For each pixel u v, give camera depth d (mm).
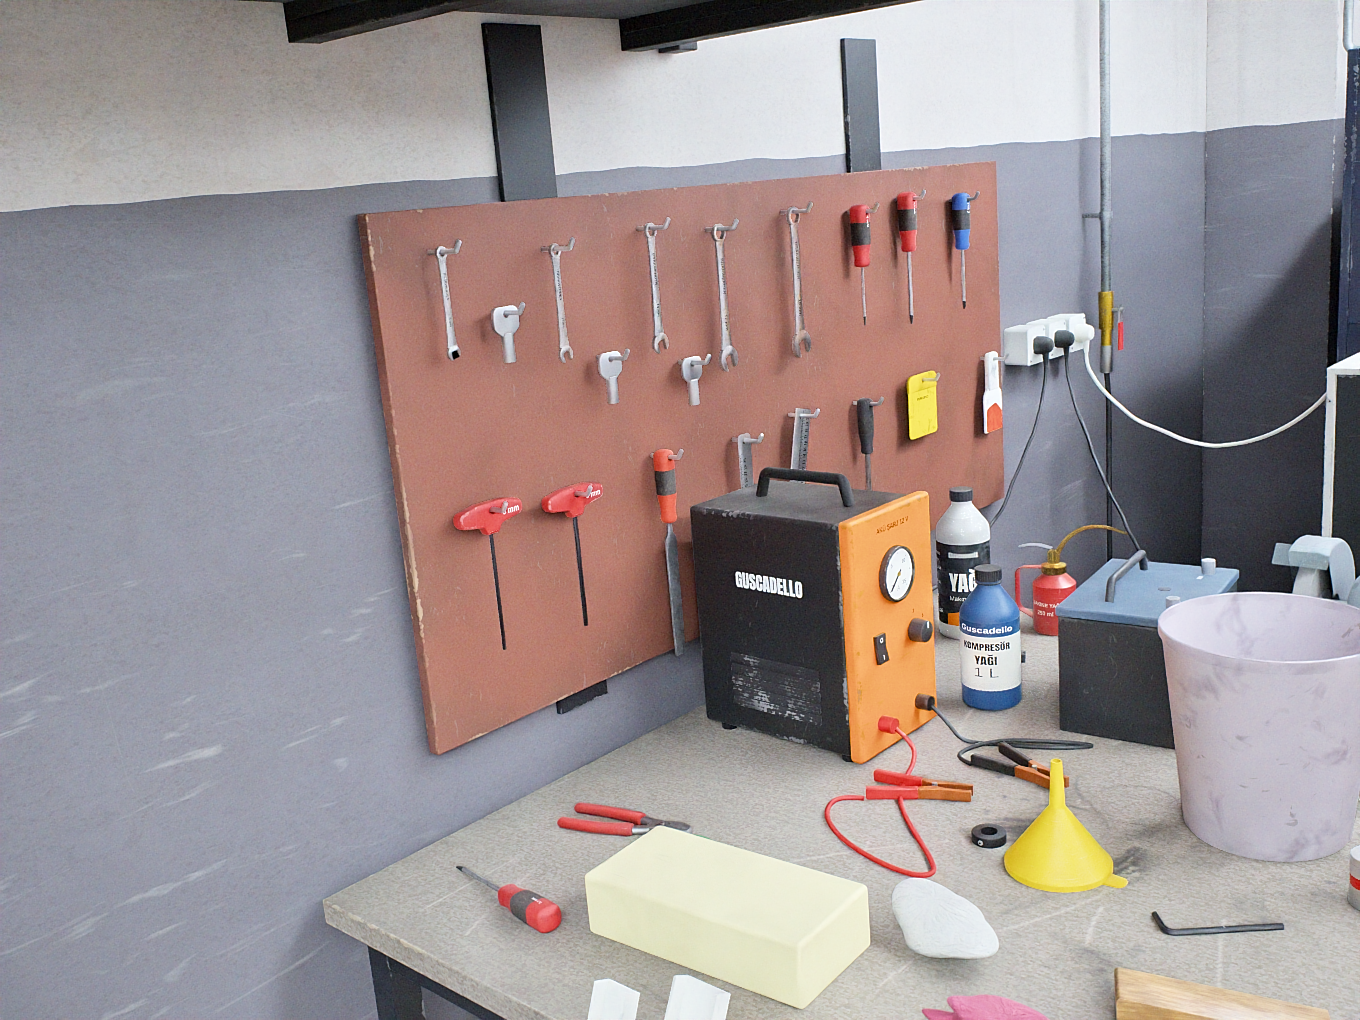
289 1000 1526
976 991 1251
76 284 1268
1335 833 1424
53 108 1237
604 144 1765
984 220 2466
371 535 1548
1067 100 2722
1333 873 1399
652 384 1839
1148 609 1721
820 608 1721
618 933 1376
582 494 1697
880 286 2232
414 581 1568
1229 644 1570
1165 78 3068
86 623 1307
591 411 1756
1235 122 3221
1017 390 2683
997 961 1295
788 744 1833
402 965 1493
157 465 1346
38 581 1269
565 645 1762
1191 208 3255
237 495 1415
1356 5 3107
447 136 1574
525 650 1709
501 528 1659
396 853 1621
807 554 1715
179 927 1414
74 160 1256
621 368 1755
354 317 1502
